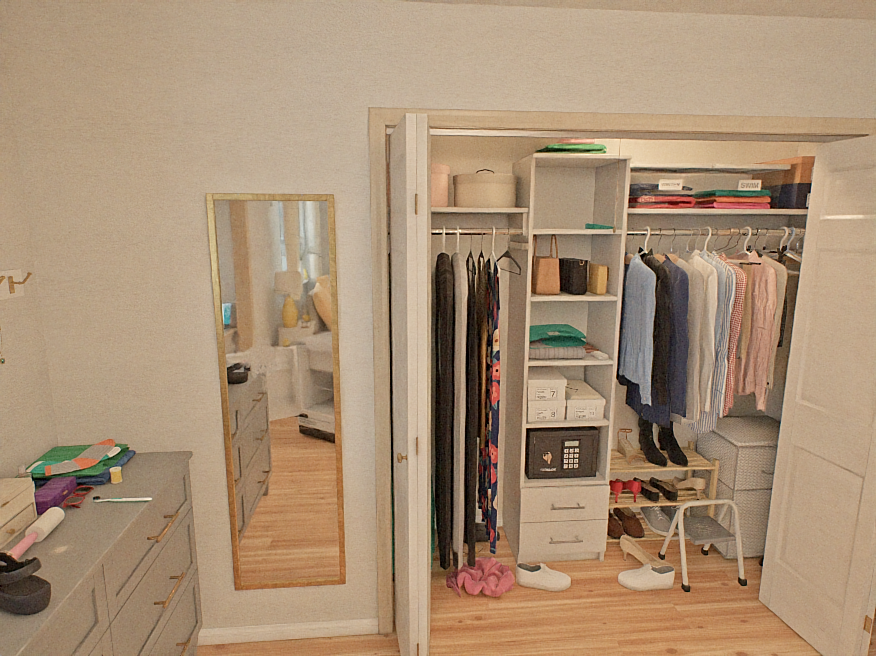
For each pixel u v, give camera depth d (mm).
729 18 1996
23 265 1878
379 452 2171
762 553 2875
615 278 2594
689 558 2869
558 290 2603
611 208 2630
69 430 2055
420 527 1821
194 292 2002
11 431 1808
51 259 1936
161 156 1906
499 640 2298
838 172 2083
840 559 2123
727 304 2456
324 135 1942
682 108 2041
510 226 2758
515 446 2798
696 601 2543
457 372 2313
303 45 1881
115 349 2015
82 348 2003
